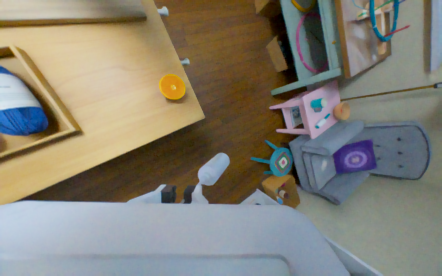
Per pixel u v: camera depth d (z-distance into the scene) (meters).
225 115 1.343
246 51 1.380
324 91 1.234
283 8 1.073
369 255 1.002
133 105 0.381
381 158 1.326
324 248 0.064
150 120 0.402
